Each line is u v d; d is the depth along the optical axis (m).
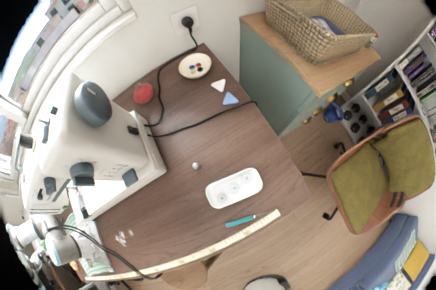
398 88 0.457
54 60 0.157
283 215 0.325
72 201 0.266
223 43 0.503
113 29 0.205
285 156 0.355
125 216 0.331
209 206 0.336
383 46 0.490
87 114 0.122
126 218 0.329
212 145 0.367
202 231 0.323
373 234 0.871
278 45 0.363
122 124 0.233
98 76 0.302
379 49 0.540
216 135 0.372
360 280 0.538
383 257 0.554
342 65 0.349
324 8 0.361
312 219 0.976
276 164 0.352
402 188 0.419
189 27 0.333
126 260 0.297
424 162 0.277
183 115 0.387
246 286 0.848
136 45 0.312
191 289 0.508
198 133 0.375
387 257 0.509
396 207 0.426
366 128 1.036
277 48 0.366
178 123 0.383
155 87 0.413
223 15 0.374
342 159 0.622
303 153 1.091
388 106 0.626
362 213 0.558
